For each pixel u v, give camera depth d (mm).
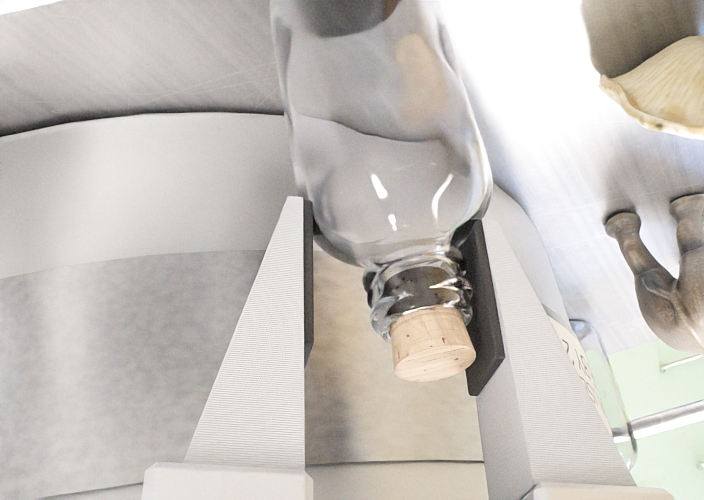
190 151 213
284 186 214
